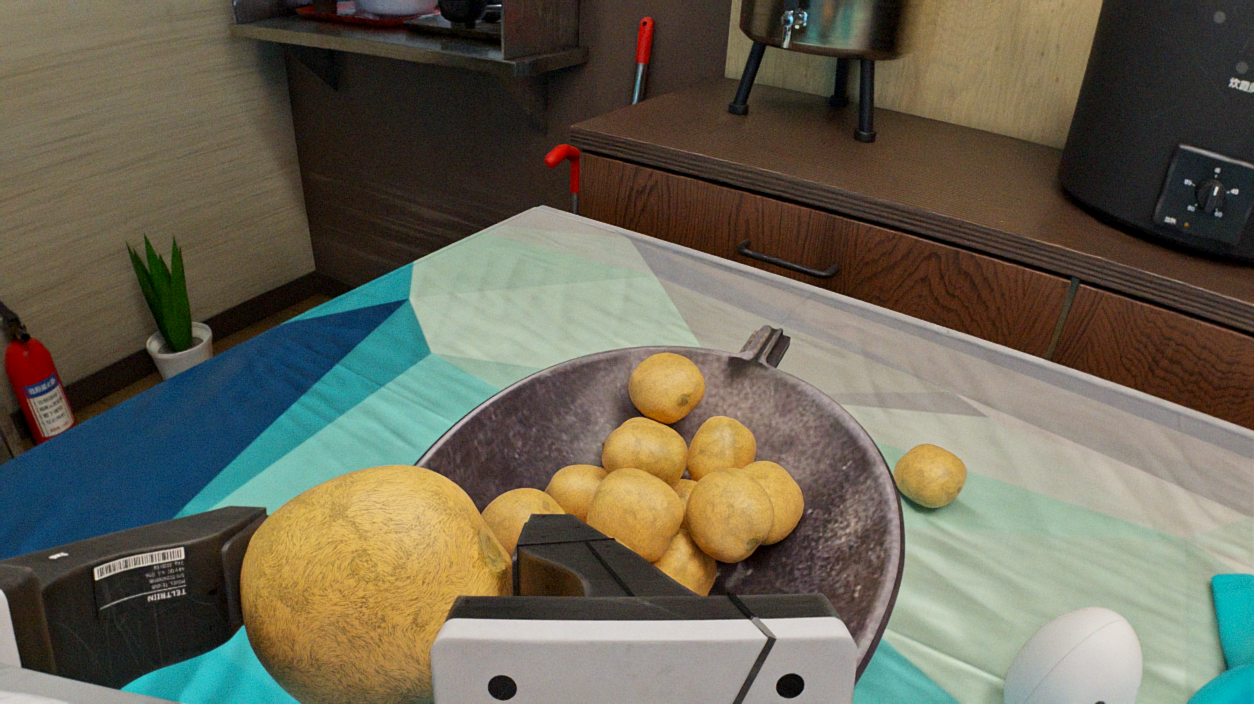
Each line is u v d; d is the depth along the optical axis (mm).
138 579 116
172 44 1761
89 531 463
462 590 125
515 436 475
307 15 1812
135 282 1884
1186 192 739
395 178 2025
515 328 726
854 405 646
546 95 1641
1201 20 676
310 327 707
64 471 510
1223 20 659
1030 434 621
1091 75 842
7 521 461
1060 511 538
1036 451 601
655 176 1007
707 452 451
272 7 1815
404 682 122
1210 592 467
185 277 2014
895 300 902
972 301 851
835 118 1175
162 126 1814
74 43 1547
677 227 1023
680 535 409
